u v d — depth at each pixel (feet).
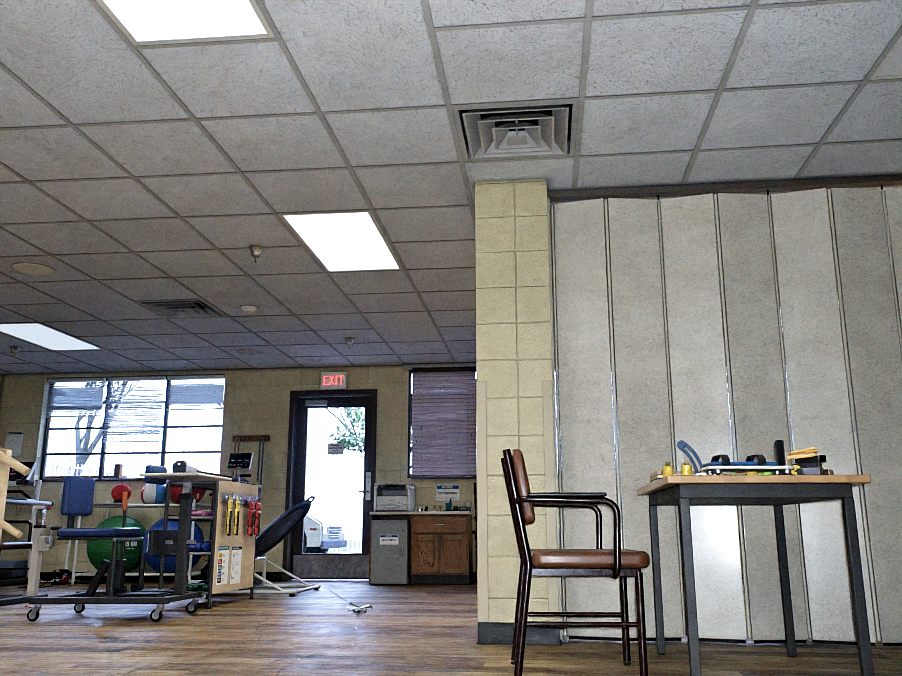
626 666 11.433
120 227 17.834
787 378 14.709
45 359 31.422
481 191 15.446
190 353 30.406
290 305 23.977
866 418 14.267
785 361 14.788
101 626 16.548
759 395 14.600
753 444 14.392
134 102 12.670
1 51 11.358
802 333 14.788
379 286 22.140
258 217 17.283
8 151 14.321
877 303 14.763
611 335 15.010
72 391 33.998
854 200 15.171
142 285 22.031
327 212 16.961
